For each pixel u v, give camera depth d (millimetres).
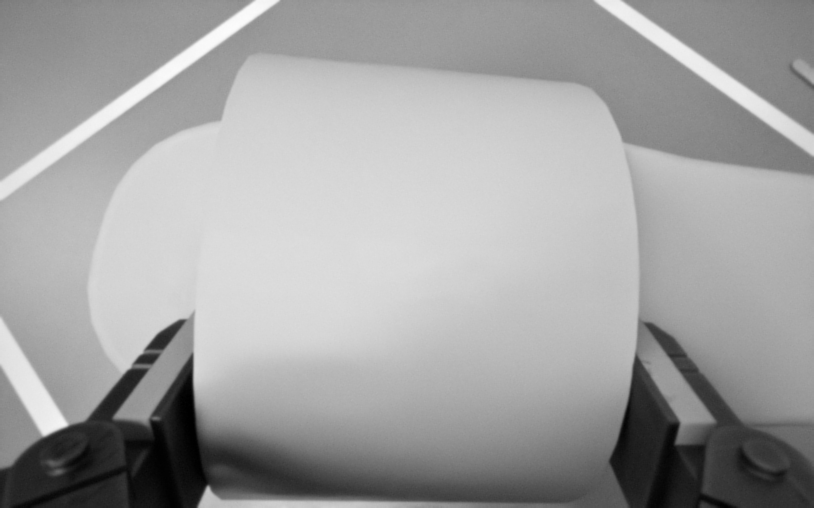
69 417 265
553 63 326
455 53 333
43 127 329
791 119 304
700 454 69
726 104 310
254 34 347
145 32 353
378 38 341
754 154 297
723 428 67
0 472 65
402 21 345
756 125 303
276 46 343
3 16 365
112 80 340
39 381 272
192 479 79
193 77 337
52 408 266
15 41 356
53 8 365
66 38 355
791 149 297
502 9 344
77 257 296
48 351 277
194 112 327
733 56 321
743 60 320
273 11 353
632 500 80
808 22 327
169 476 73
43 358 276
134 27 355
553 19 339
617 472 86
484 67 328
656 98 313
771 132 301
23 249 300
